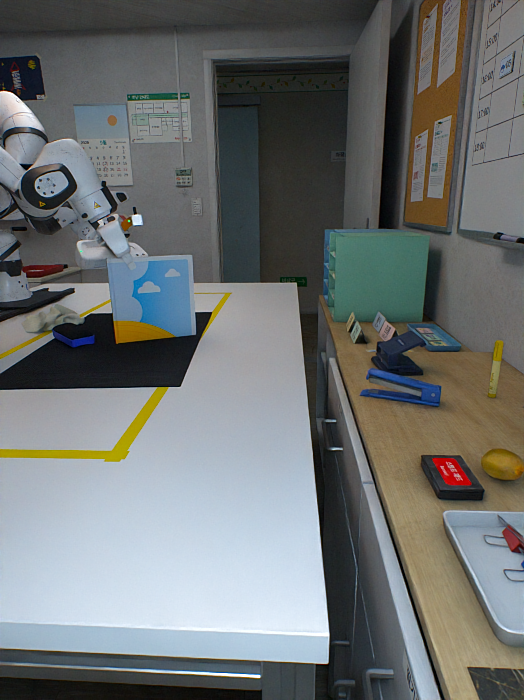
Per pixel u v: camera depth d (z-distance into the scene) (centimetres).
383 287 168.9
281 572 44.0
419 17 191.9
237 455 64.9
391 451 74.2
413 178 200.2
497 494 62.9
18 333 131.1
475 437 78.3
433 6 173.7
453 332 154.7
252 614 39.5
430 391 90.1
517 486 64.6
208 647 38.7
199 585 42.7
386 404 91.8
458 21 147.8
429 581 48.5
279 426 73.3
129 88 303.3
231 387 89.5
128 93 304.2
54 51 299.6
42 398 85.5
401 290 168.9
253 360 105.1
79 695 112.6
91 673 41.8
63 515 52.7
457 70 148.7
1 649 41.7
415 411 88.5
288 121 453.3
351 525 80.4
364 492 67.0
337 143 456.4
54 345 118.0
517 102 109.6
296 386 89.5
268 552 46.6
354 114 274.2
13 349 115.9
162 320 121.3
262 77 443.4
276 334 126.2
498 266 121.8
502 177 117.1
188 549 47.2
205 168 314.9
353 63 276.5
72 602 41.0
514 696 36.9
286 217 479.8
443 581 48.5
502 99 117.3
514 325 113.0
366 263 166.8
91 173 104.8
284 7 269.0
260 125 455.8
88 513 53.0
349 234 176.8
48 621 39.2
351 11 274.7
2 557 46.4
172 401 83.4
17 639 39.8
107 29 294.1
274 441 68.6
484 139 128.0
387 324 151.2
